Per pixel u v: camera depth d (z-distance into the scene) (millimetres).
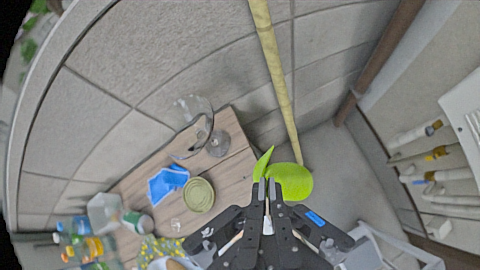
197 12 198
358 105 994
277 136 1049
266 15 206
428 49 391
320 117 1157
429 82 459
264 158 253
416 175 583
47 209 180
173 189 417
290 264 88
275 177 212
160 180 415
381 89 727
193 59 280
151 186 412
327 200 1193
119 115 259
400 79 584
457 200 393
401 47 488
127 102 257
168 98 326
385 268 1061
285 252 96
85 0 54
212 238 109
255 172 272
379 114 844
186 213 404
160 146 469
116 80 195
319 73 600
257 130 799
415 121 619
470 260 467
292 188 294
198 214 404
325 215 1171
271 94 571
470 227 458
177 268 336
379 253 963
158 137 417
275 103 647
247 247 97
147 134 374
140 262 355
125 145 342
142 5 130
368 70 625
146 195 413
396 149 842
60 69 87
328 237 117
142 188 417
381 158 1028
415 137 498
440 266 341
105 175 364
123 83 212
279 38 352
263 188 164
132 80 223
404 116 671
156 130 387
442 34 314
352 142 1278
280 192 167
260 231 115
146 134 371
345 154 1260
